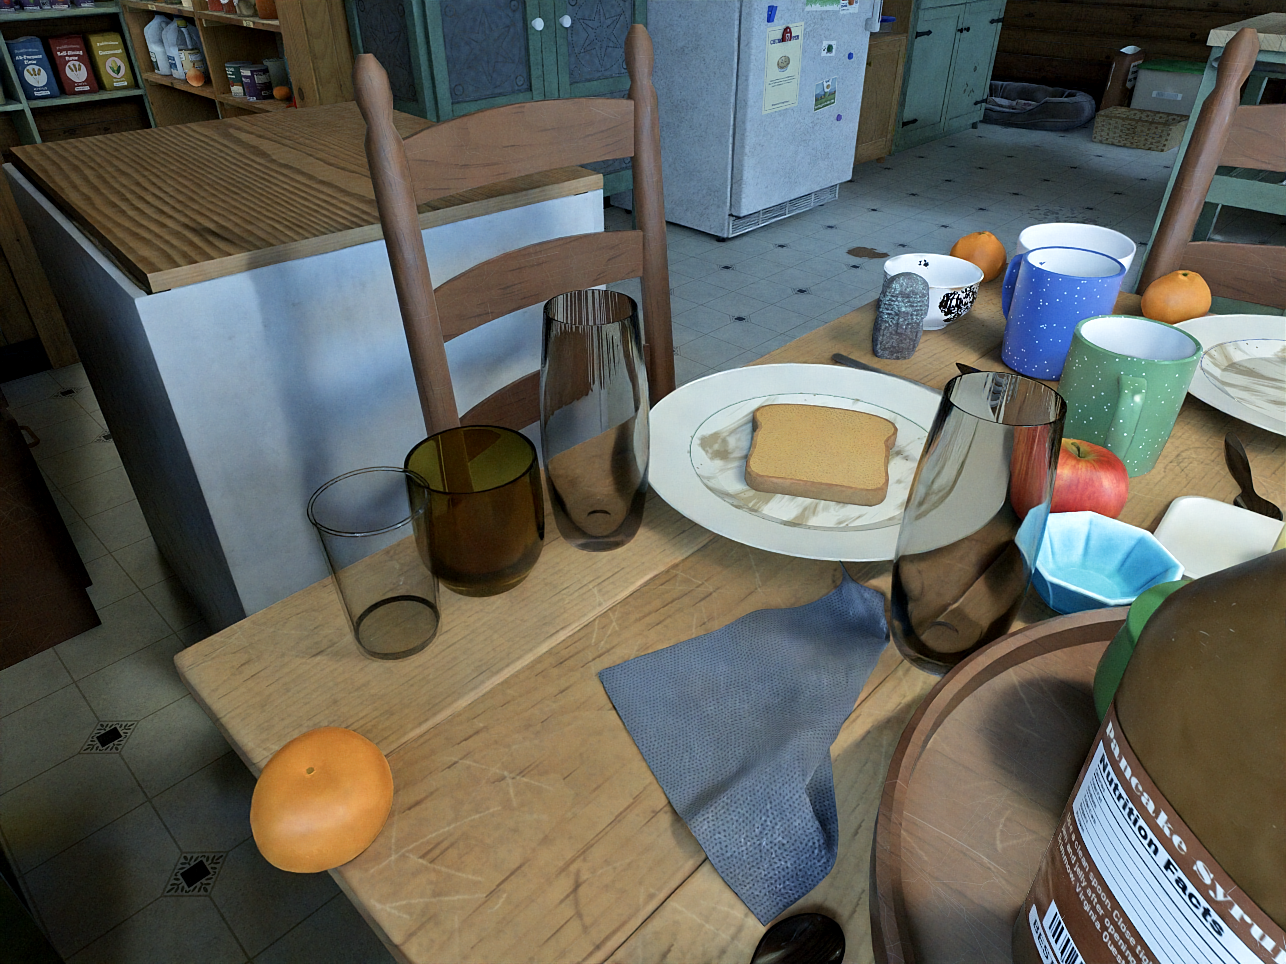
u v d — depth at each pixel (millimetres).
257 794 354
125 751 1348
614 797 407
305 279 1009
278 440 1072
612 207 3793
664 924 356
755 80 3004
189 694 1446
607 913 360
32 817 1251
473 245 1138
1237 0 4686
